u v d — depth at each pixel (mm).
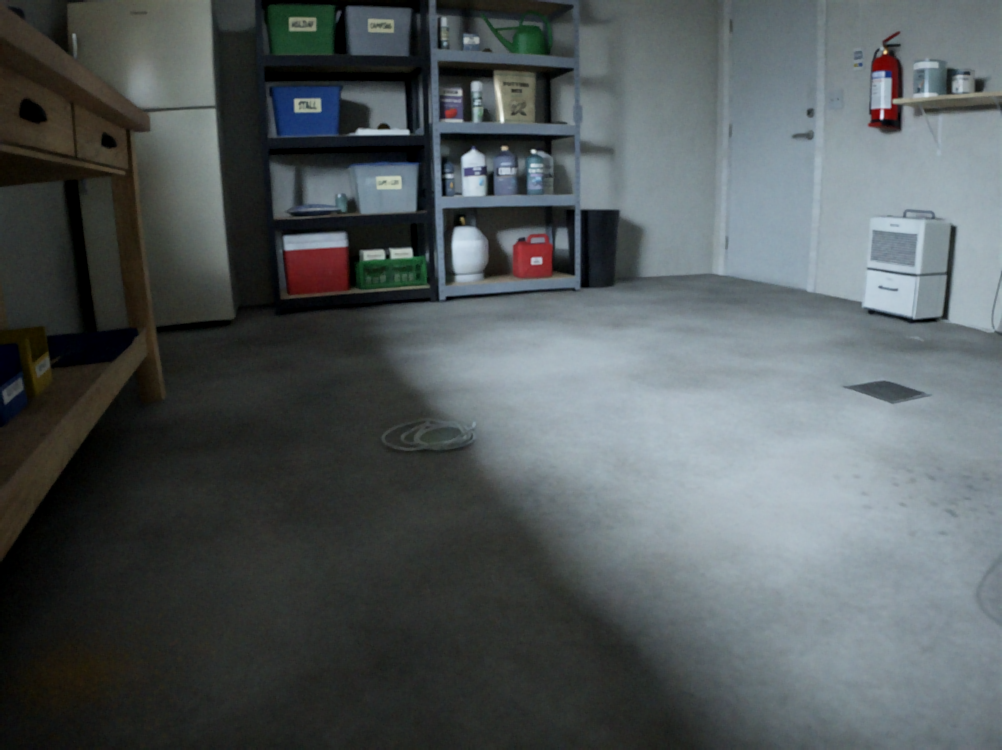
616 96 4316
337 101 3344
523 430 1682
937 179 3025
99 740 662
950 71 2826
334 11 3197
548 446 1572
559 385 2071
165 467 1463
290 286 3535
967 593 901
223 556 1086
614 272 4248
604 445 1570
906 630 835
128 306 1868
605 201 4482
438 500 1300
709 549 1090
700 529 1159
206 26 2759
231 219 3605
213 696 754
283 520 1218
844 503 1227
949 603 883
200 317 3086
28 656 792
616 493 1315
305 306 3497
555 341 2688
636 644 857
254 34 3440
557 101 4180
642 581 1006
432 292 3732
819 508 1213
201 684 774
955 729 645
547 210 4341
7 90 854
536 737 701
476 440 1619
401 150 3904
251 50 3458
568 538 1145
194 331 3083
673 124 4521
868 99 3349
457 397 1967
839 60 3488
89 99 1226
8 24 727
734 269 4712
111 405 1935
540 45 3678
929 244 2863
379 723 723
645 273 4738
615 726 713
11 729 658
